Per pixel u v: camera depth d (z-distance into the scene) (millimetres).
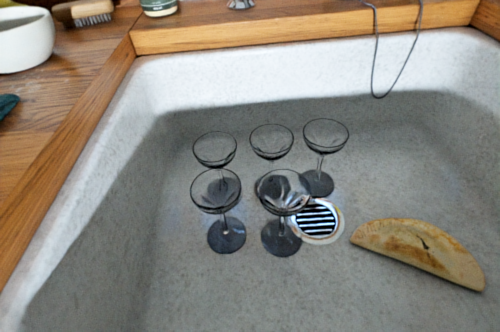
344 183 466
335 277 357
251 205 449
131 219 345
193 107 504
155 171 443
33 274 196
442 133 481
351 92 491
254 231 415
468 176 430
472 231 387
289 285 355
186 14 464
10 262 194
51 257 210
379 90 490
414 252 345
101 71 337
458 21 427
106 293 277
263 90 483
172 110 499
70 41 416
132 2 530
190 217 442
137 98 398
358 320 320
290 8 442
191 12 470
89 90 308
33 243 212
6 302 181
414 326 312
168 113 496
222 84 473
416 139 524
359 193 449
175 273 378
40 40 335
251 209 444
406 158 495
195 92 482
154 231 411
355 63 452
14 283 190
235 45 444
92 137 304
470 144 423
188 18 448
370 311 326
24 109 281
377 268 361
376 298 336
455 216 405
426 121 513
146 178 404
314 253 383
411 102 508
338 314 326
